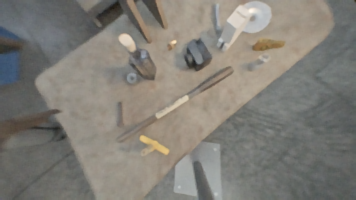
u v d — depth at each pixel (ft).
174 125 1.107
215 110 1.095
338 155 3.270
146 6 1.364
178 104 1.074
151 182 1.041
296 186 3.227
